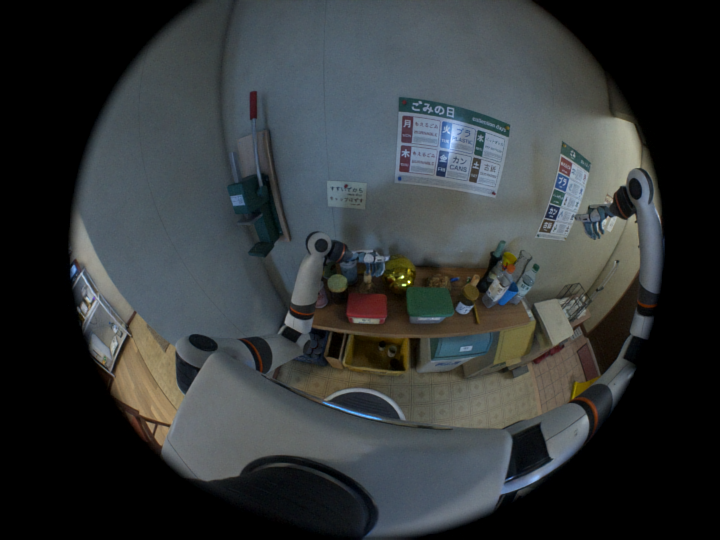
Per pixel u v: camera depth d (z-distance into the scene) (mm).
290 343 357
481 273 706
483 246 664
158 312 230
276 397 77
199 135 347
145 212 198
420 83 351
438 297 512
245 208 498
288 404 74
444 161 492
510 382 707
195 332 381
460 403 708
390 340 1157
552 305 653
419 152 489
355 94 398
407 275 573
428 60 293
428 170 520
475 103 350
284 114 442
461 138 434
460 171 501
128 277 128
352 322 533
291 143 508
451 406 707
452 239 666
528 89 236
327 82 374
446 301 497
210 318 481
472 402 687
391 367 929
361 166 544
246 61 278
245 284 747
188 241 400
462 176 510
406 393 849
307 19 194
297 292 420
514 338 641
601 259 508
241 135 481
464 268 743
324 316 558
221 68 265
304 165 557
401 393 853
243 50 237
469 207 573
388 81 362
